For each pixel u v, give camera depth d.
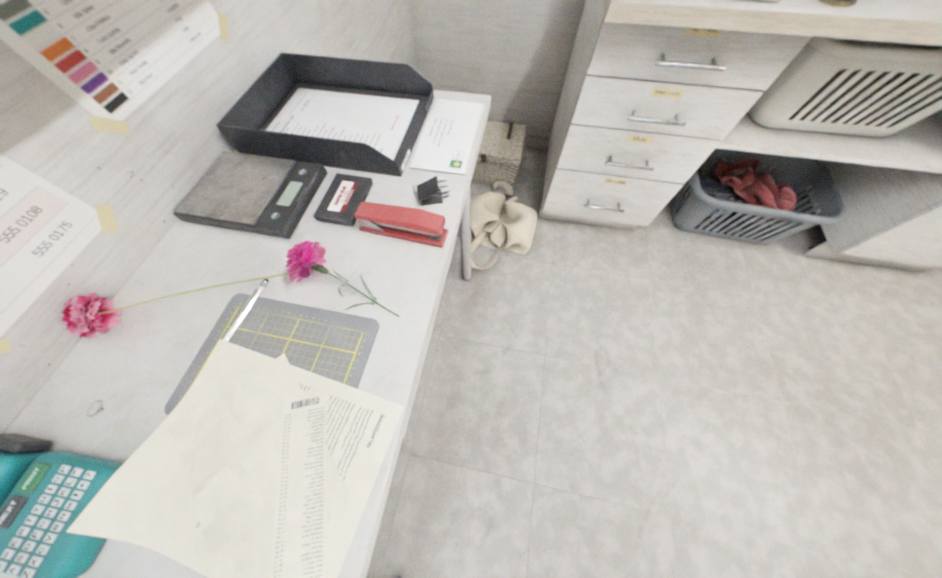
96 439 0.355
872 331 1.201
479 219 1.347
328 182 0.541
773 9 0.598
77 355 0.402
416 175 0.544
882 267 1.333
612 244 1.419
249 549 0.303
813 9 0.595
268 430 0.351
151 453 0.333
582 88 0.867
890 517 0.930
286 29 0.663
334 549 0.303
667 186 1.107
